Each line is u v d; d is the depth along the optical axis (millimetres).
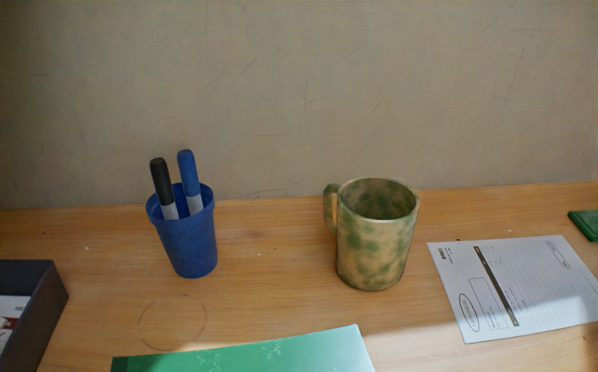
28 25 352
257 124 458
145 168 479
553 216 454
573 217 436
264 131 464
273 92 436
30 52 371
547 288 338
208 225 350
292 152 483
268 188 511
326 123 464
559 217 451
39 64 381
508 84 446
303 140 475
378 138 481
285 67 420
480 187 526
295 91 438
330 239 430
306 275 379
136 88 417
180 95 428
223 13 379
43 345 272
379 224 304
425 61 425
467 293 344
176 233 329
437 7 388
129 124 442
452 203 490
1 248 401
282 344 279
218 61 409
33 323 262
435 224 450
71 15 356
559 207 472
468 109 464
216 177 495
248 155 481
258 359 266
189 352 270
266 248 417
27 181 472
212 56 405
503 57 425
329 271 383
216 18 381
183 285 364
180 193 378
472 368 270
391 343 300
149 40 386
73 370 263
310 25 394
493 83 445
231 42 398
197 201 343
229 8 376
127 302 339
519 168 524
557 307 314
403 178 518
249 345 278
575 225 432
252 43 401
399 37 407
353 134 475
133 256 401
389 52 417
